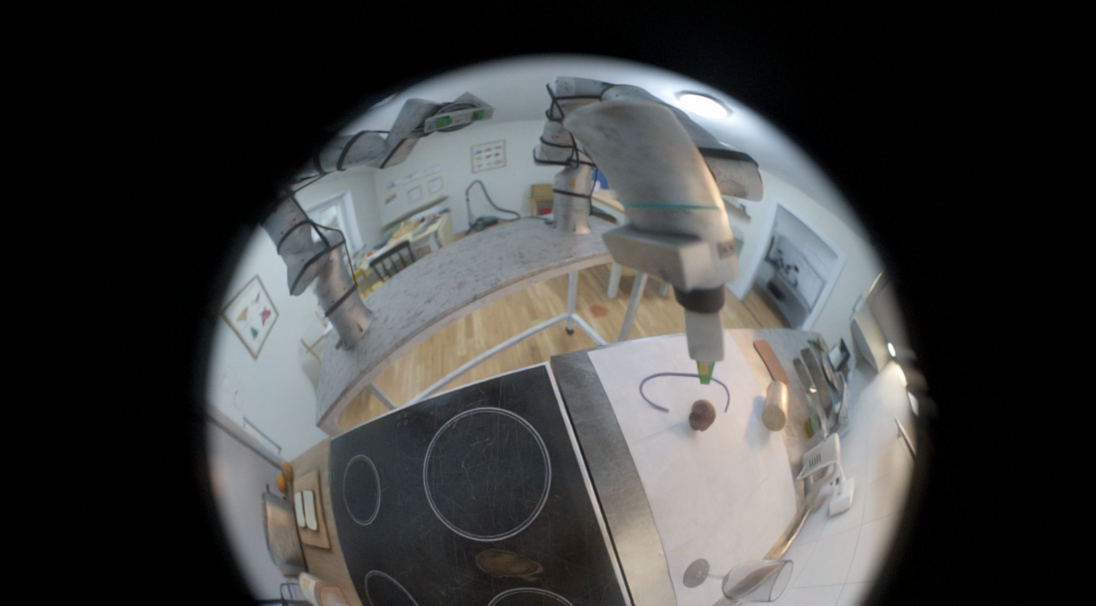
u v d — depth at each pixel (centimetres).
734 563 26.8
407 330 43.6
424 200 175.1
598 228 67.8
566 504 32.8
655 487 34.1
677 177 6.1
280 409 45.0
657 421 38.7
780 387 34.9
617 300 182.5
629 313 98.9
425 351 157.8
